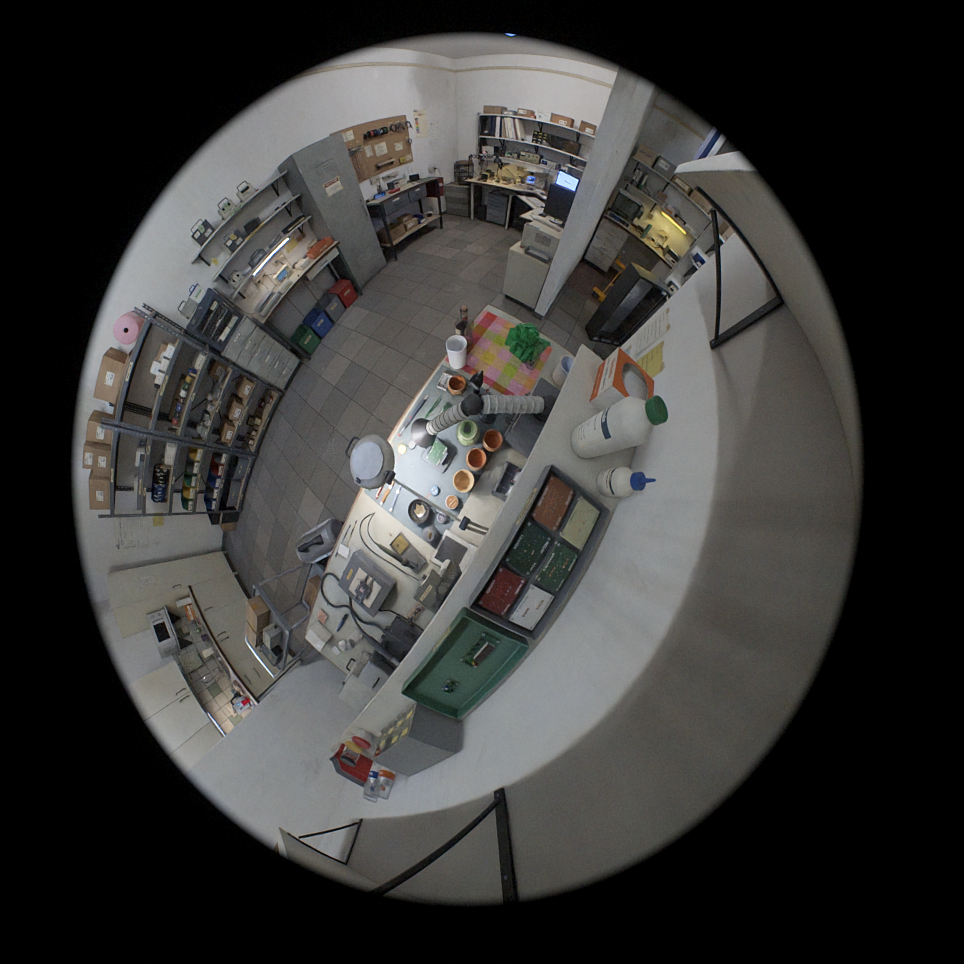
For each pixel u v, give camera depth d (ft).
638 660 0.386
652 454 0.916
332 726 1.631
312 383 5.442
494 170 3.844
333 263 4.498
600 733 0.267
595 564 1.005
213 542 4.007
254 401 4.884
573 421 1.127
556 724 0.443
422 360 5.442
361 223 3.495
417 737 0.621
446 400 2.635
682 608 0.347
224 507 4.158
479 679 0.951
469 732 0.754
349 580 2.200
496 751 0.496
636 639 0.460
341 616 2.326
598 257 5.291
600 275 6.068
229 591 3.576
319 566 4.322
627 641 0.494
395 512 2.491
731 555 0.237
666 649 0.310
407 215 4.744
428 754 0.576
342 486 5.085
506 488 2.495
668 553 0.544
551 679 0.696
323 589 2.369
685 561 0.436
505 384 2.659
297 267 3.045
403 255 6.108
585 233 3.021
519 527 0.972
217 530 4.253
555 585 0.982
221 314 1.726
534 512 1.025
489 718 0.767
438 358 5.444
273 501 5.030
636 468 1.034
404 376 5.393
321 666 2.881
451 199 5.587
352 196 2.361
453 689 0.927
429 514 2.489
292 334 5.145
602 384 1.010
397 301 5.737
